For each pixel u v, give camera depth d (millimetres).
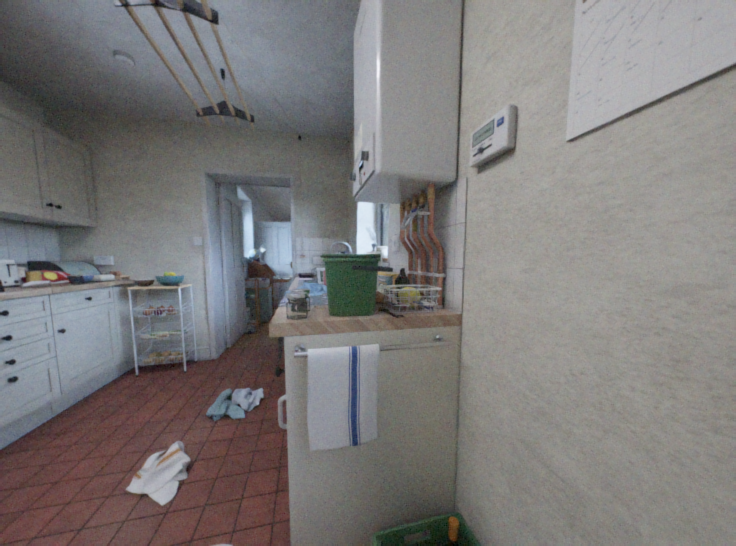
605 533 469
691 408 360
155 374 2505
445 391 895
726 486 332
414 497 909
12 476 1316
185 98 2253
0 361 1468
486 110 745
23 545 996
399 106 813
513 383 671
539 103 579
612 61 436
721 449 335
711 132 337
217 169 2709
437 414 896
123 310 2456
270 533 1040
